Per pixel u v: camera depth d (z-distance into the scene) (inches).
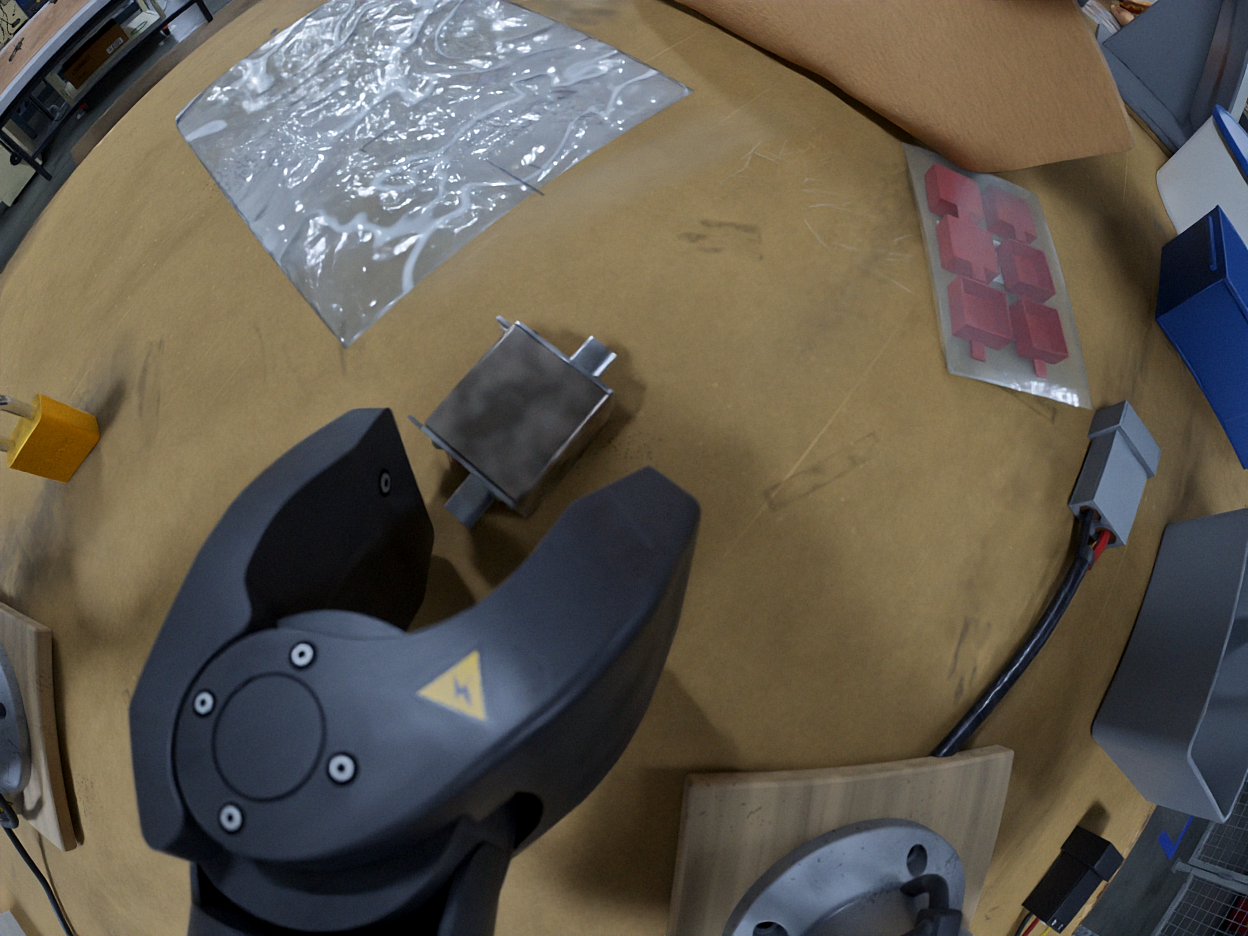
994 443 7.96
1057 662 7.22
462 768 2.68
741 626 7.42
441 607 7.45
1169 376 8.37
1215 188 6.94
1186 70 8.17
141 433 7.94
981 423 8.02
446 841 2.77
